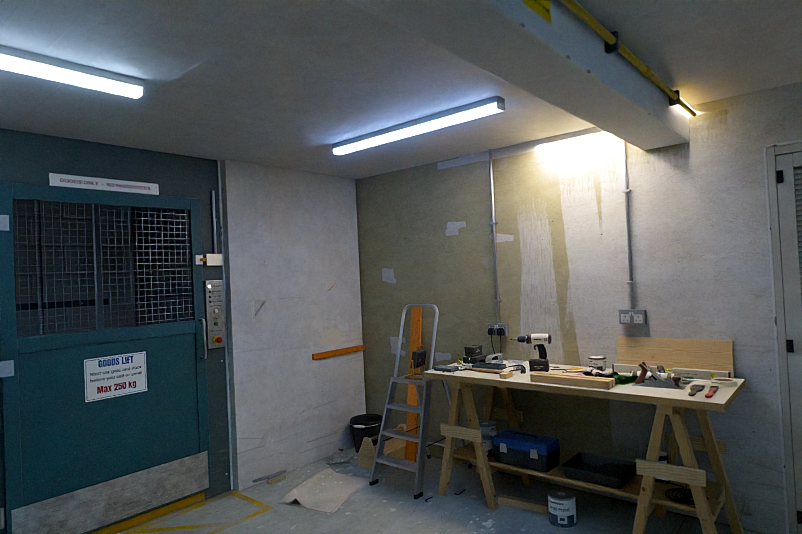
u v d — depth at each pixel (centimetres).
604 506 313.1
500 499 322.4
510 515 307.3
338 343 438.8
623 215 317.5
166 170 340.9
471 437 321.7
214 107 258.6
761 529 274.9
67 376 290.4
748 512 278.5
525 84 190.4
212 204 362.8
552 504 291.9
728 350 281.0
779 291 268.3
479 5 132.5
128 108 254.2
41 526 277.0
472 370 334.8
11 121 265.2
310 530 300.5
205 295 353.2
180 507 337.3
